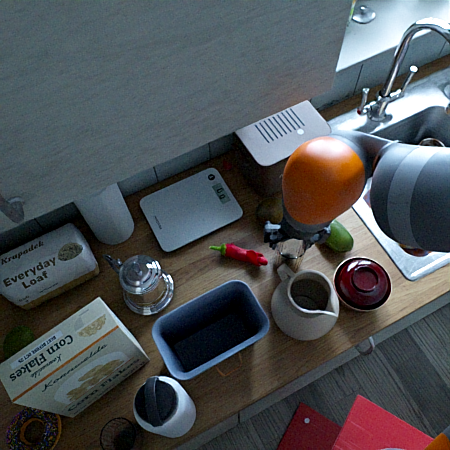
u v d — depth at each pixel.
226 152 1.244
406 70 1.350
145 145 0.567
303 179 0.693
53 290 1.017
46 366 0.721
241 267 1.093
